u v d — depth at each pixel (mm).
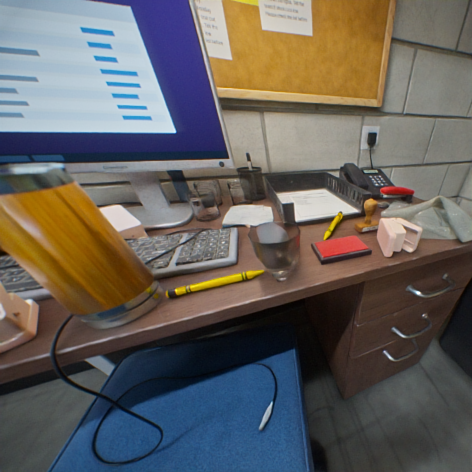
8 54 310
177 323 246
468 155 1060
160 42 350
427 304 562
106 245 205
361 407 781
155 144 418
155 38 346
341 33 578
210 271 329
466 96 861
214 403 407
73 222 180
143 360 474
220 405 404
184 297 278
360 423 739
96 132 382
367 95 696
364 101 696
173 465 327
